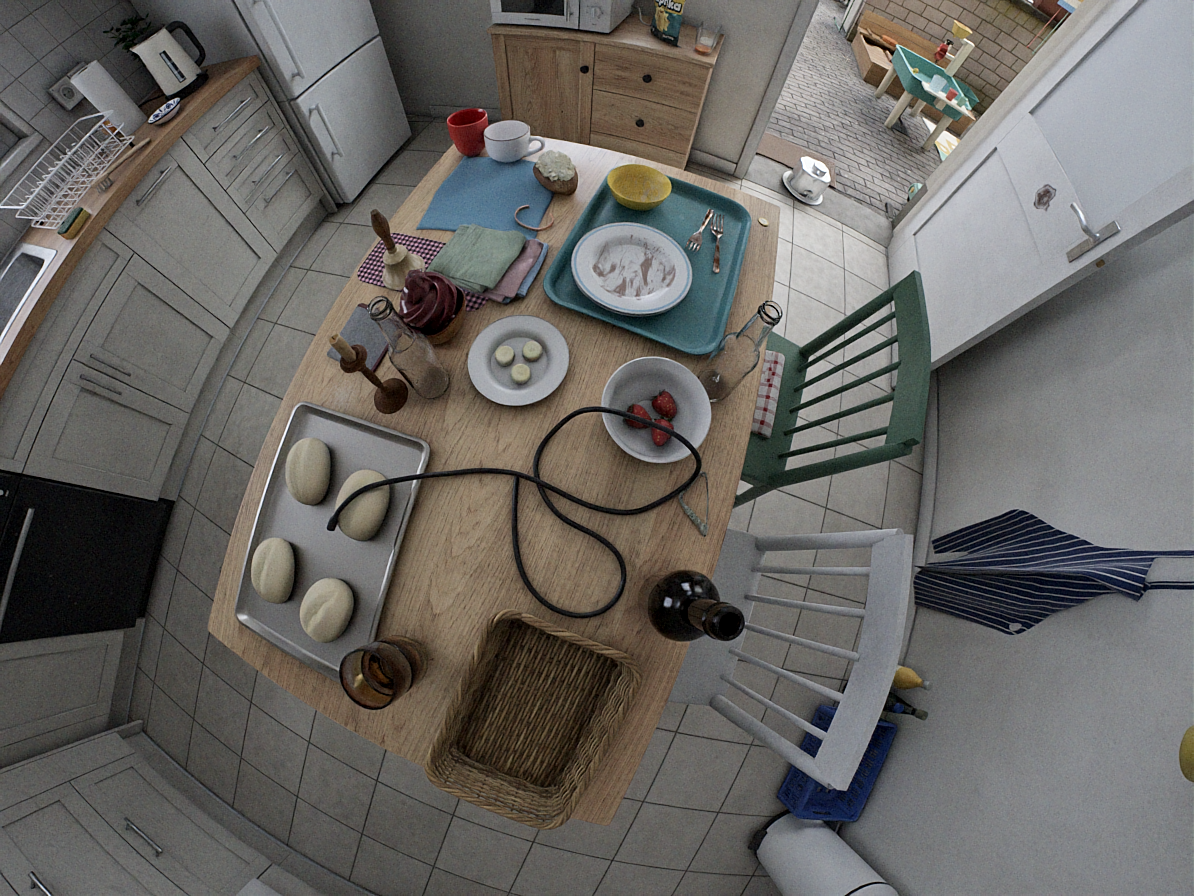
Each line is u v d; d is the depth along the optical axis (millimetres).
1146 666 347
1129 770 301
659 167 742
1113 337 558
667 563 552
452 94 1688
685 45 979
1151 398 451
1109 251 457
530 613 533
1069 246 568
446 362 619
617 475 581
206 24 653
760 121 1370
